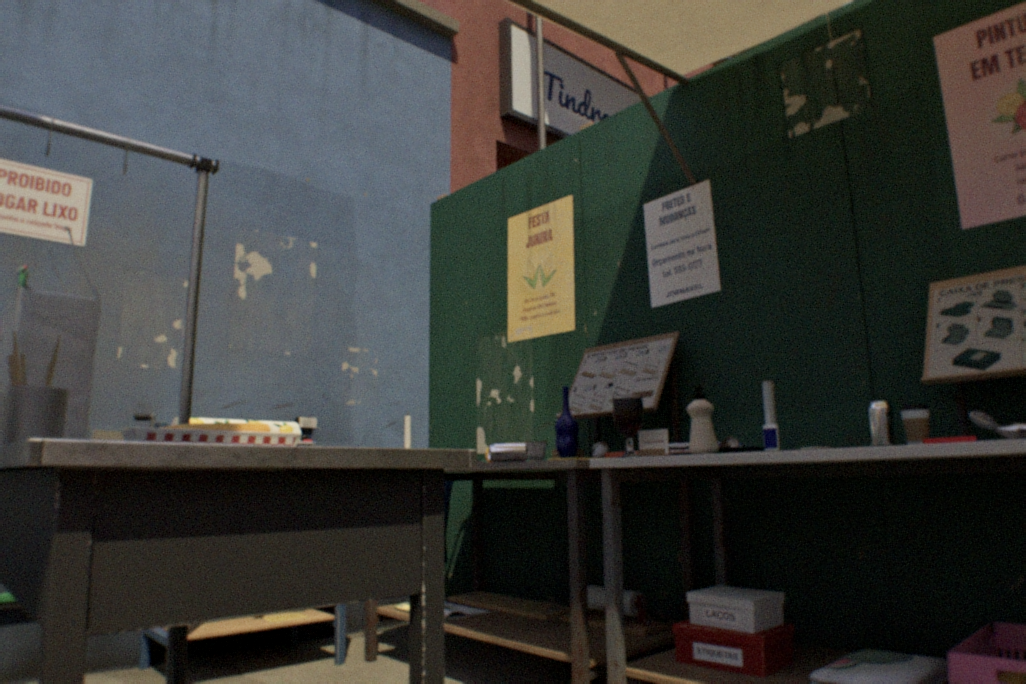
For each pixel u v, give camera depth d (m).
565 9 2.174
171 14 3.034
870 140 2.113
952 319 1.780
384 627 3.298
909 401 1.948
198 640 2.730
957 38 1.947
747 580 2.249
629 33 2.334
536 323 3.134
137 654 2.573
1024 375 1.743
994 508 1.757
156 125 2.926
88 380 0.973
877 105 2.107
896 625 1.898
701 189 2.561
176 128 2.984
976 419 1.605
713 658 1.818
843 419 2.083
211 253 3.015
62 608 0.505
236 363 3.020
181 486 0.581
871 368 2.078
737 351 2.377
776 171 2.342
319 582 0.651
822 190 2.213
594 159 2.985
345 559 0.673
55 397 0.793
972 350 1.689
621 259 2.810
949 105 1.948
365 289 3.521
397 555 0.712
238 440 0.962
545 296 3.111
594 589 2.442
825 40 2.256
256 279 3.138
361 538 0.688
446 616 2.502
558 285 3.058
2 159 2.513
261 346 3.109
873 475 1.923
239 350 3.038
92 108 2.757
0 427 0.947
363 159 3.627
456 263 3.635
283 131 3.336
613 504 1.900
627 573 2.607
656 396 2.375
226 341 3.004
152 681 2.391
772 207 2.339
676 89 2.698
